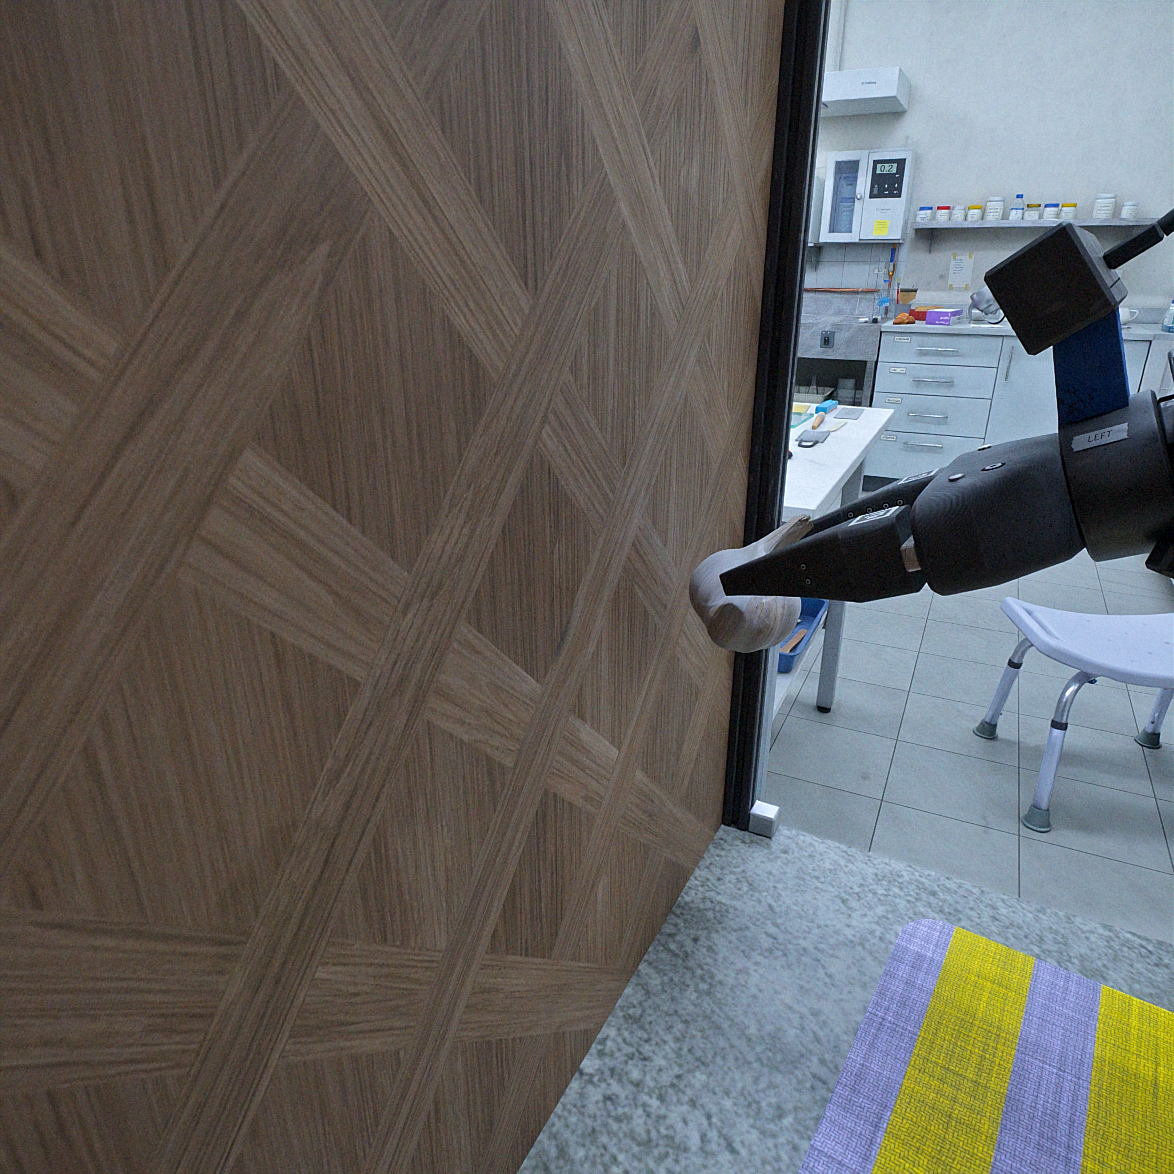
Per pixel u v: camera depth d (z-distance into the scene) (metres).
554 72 0.252
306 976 0.225
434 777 0.263
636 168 0.311
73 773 0.154
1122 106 4.063
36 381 0.136
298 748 0.206
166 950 0.181
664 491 0.395
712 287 0.403
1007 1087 0.423
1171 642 1.899
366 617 0.220
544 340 0.274
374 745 0.233
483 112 0.225
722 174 0.388
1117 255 0.291
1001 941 0.516
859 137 4.596
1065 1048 0.443
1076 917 0.535
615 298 0.314
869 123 4.552
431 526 0.238
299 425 0.188
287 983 0.218
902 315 4.223
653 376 0.359
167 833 0.176
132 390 0.151
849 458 1.567
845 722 2.312
